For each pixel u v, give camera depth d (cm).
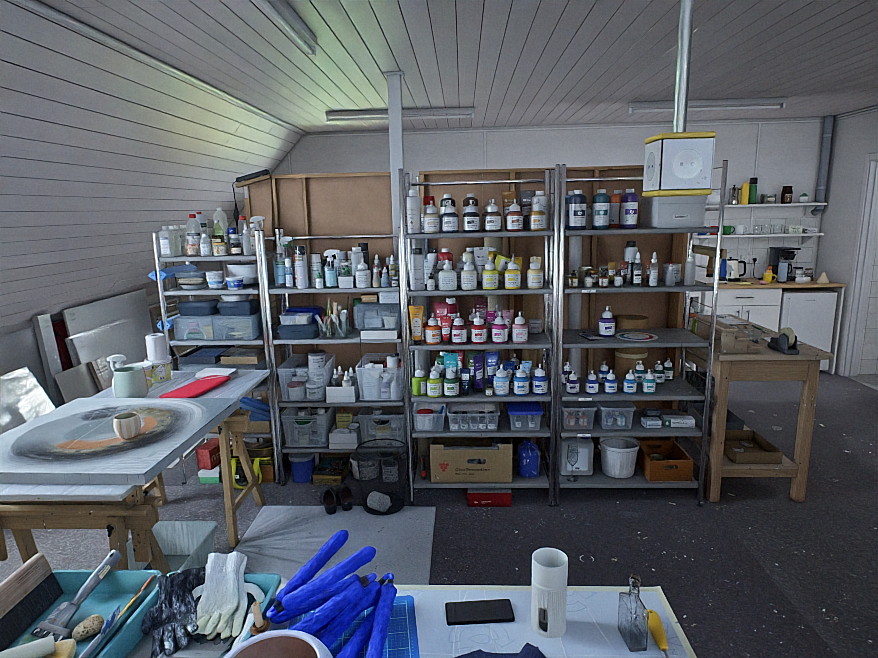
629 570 272.5
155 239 336.6
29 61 241.5
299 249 335.4
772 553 283.2
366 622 131.3
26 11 222.4
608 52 316.2
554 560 135.2
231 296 345.4
